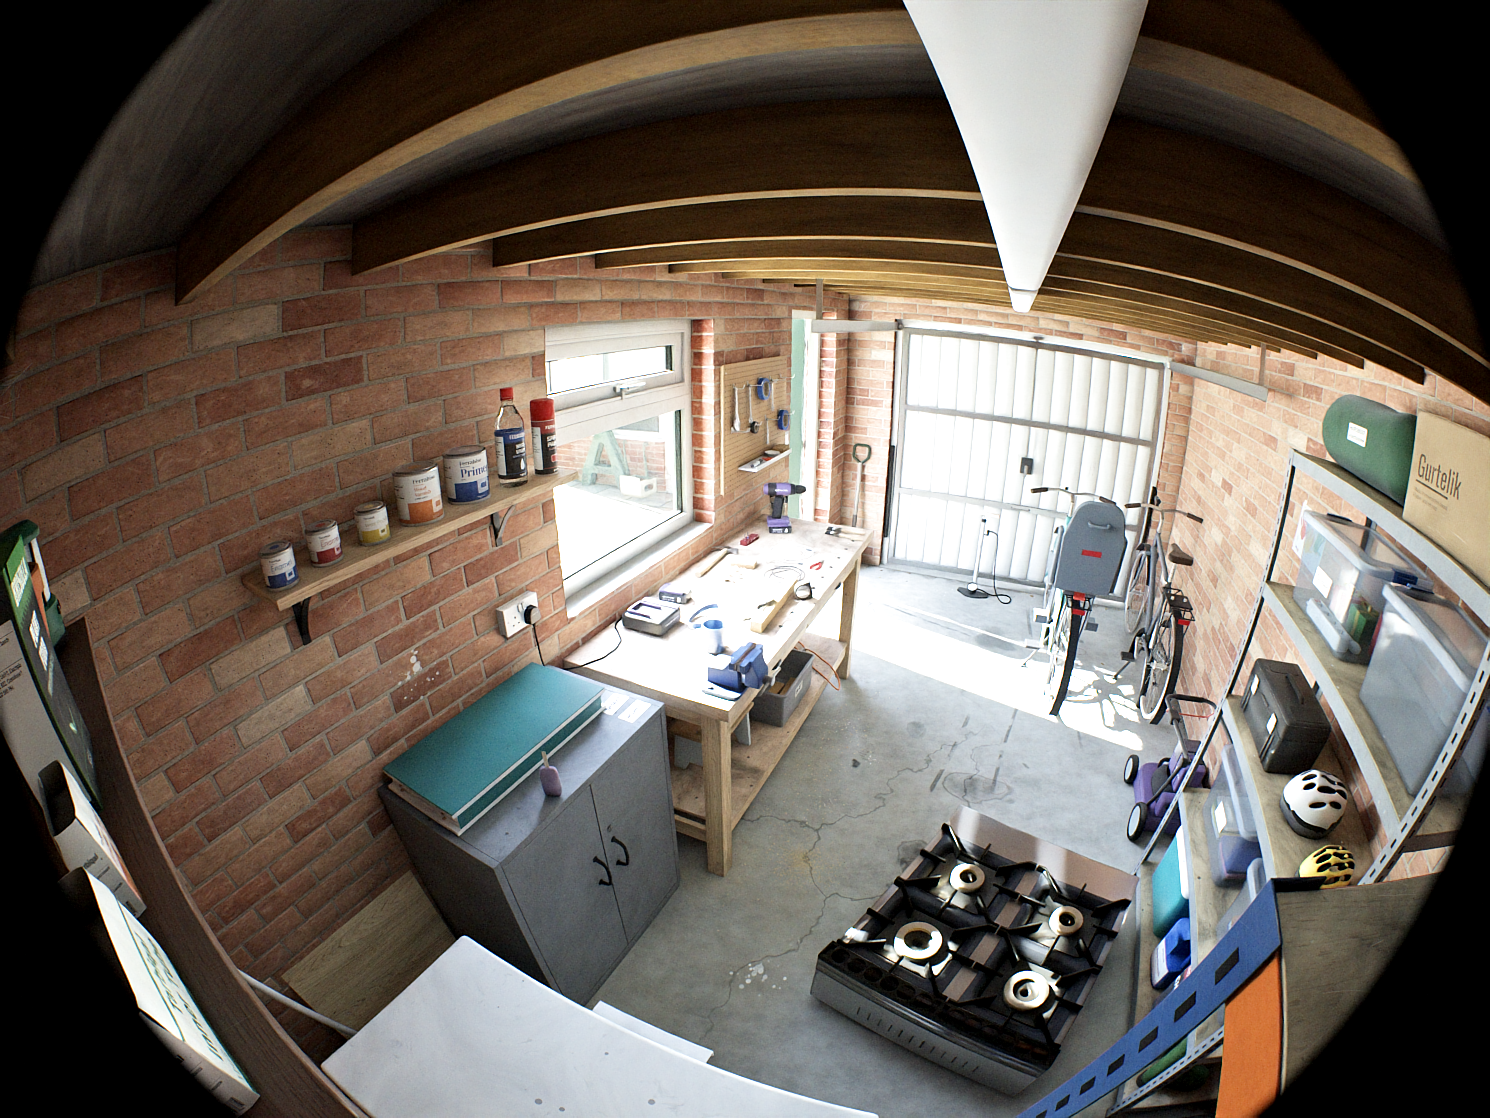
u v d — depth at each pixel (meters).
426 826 1.225
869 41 0.231
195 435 0.785
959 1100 1.153
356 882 1.220
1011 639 3.849
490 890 1.201
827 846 2.298
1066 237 0.889
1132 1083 0.953
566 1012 0.858
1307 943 0.107
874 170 0.609
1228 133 0.371
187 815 0.763
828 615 4.205
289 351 0.953
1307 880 0.134
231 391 0.844
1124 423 3.859
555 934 1.364
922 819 2.414
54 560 0.485
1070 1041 1.267
